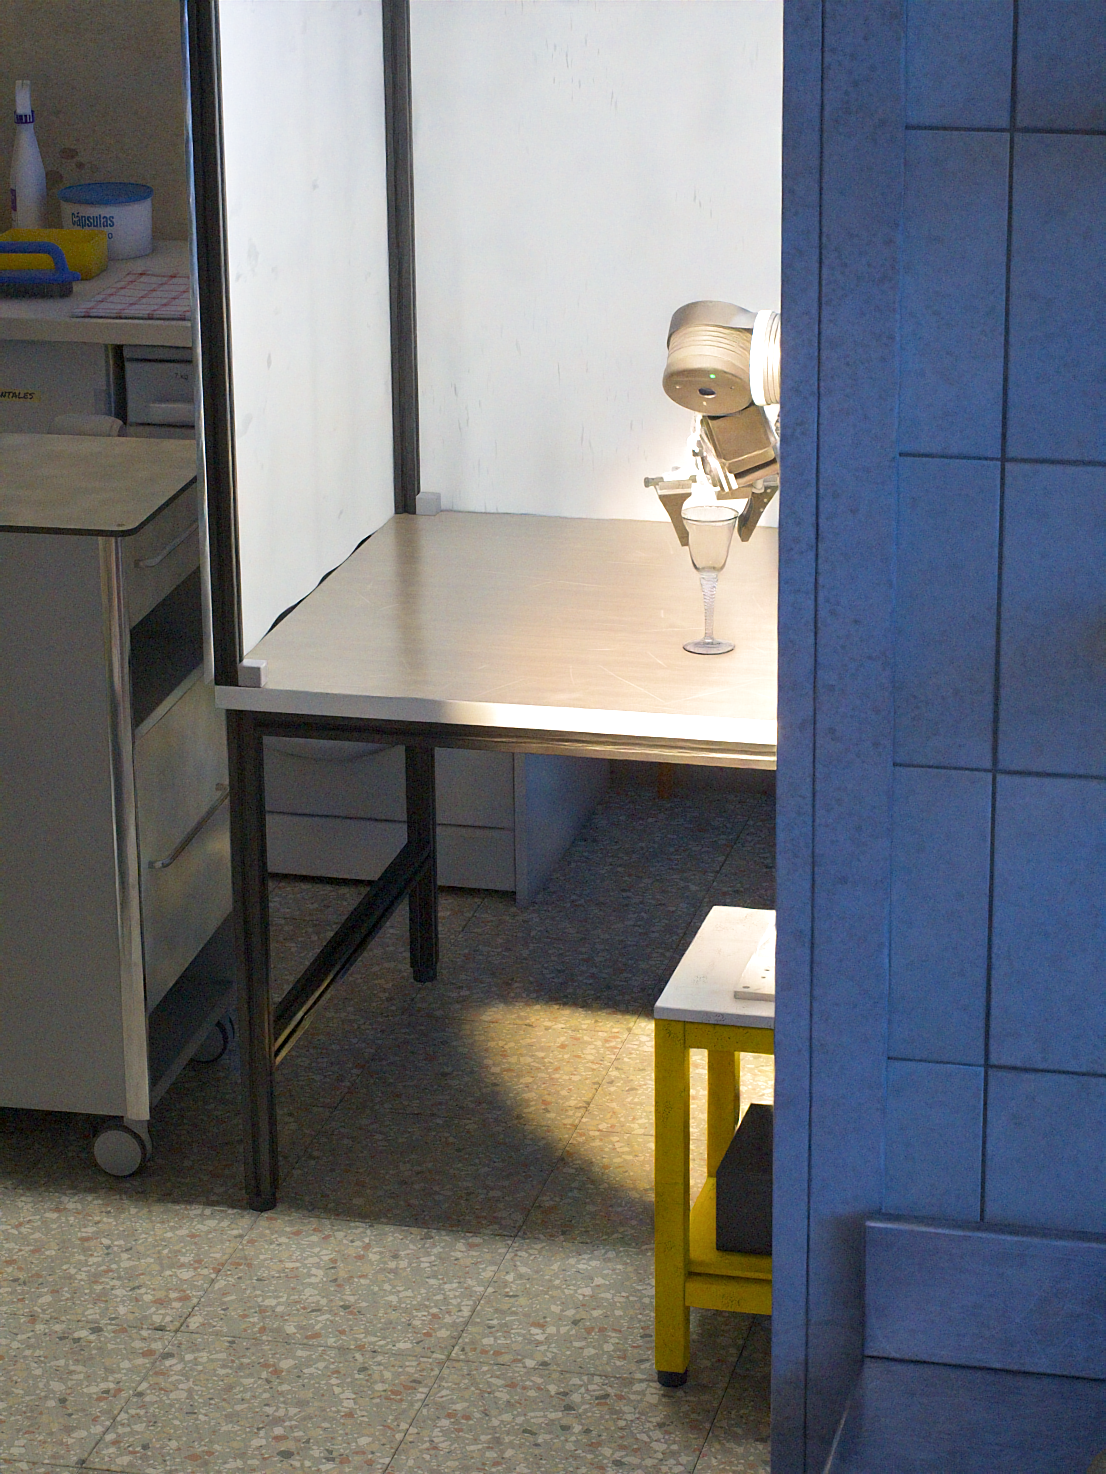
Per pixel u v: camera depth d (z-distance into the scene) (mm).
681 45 5068
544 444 5287
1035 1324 2472
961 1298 2478
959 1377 2482
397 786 5829
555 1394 4341
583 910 5804
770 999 4212
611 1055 5270
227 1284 4614
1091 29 2243
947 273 2308
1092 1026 2439
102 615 4658
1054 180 2276
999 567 2361
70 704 4708
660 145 5112
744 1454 4205
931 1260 2475
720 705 4487
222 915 5165
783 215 2309
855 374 2329
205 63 4343
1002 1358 2485
